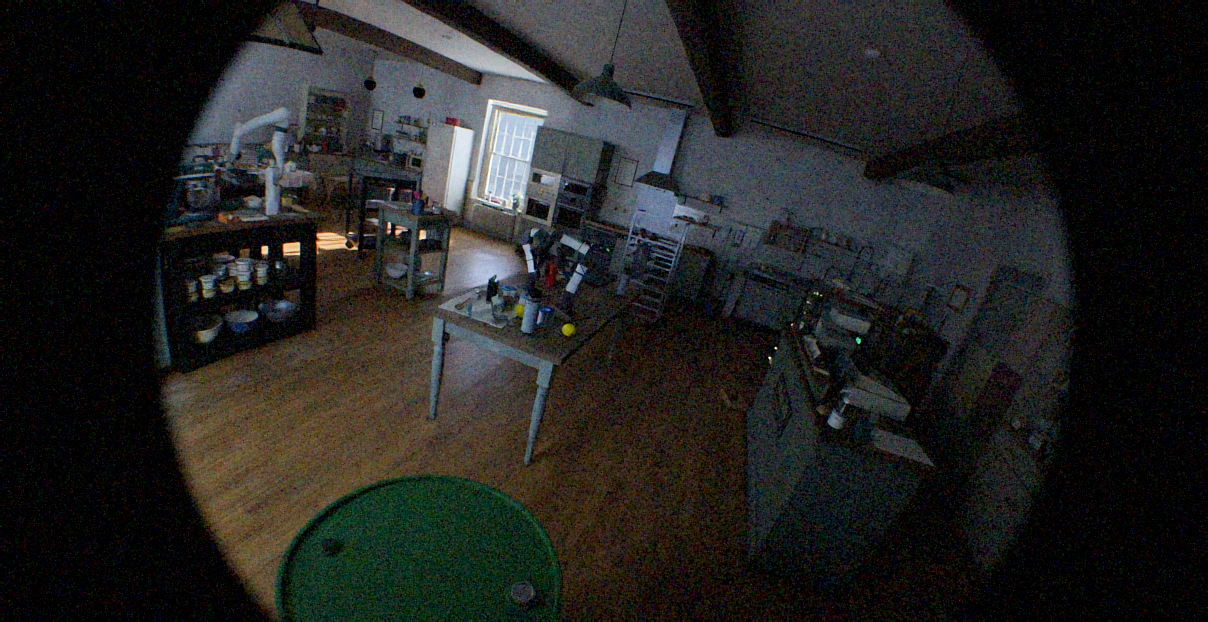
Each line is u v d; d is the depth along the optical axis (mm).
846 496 1804
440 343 2318
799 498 1876
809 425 1950
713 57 2927
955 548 2463
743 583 1943
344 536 804
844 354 2148
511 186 7756
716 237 6712
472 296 2518
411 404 2612
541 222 6940
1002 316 2927
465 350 3466
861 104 3377
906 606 1938
